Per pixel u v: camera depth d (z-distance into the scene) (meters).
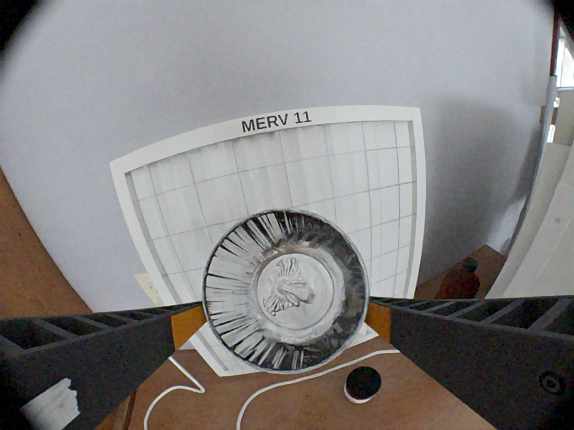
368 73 0.235
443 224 0.420
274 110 0.238
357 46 0.213
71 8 0.081
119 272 0.280
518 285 0.143
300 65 0.216
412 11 0.187
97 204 0.221
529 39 0.218
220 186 0.245
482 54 0.235
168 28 0.149
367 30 0.202
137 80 0.170
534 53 0.242
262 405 0.286
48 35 0.084
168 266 0.258
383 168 0.286
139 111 0.190
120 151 0.204
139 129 0.201
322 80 0.231
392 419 0.216
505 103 0.307
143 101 0.186
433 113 0.284
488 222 0.509
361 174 0.278
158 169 0.220
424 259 0.460
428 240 0.428
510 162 0.415
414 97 0.264
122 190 0.206
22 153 0.133
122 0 0.105
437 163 0.334
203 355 0.315
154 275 0.249
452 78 0.256
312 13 0.180
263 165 0.246
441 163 0.337
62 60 0.110
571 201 0.077
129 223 0.220
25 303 0.137
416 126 0.264
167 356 0.051
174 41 0.161
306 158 0.262
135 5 0.116
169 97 0.196
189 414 0.252
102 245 0.250
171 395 0.287
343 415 0.249
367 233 0.306
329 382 0.321
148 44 0.151
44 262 0.199
